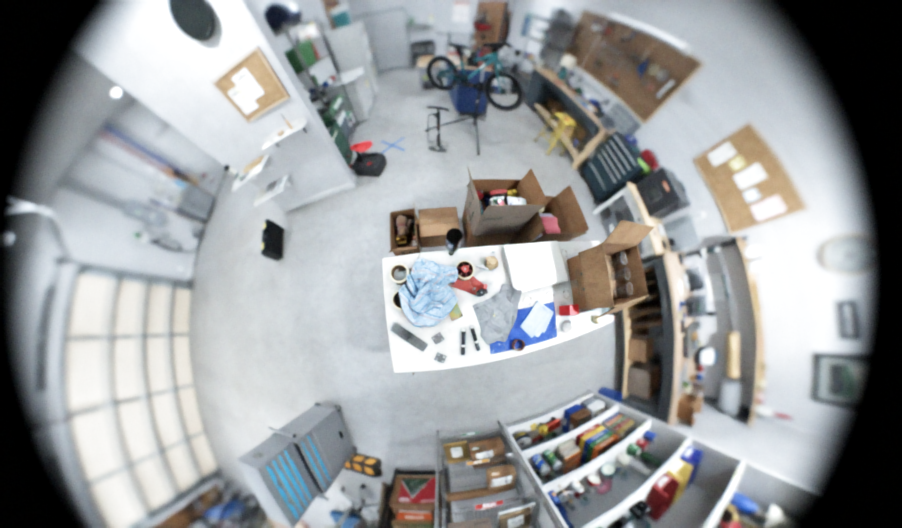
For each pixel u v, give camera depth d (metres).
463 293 0.885
